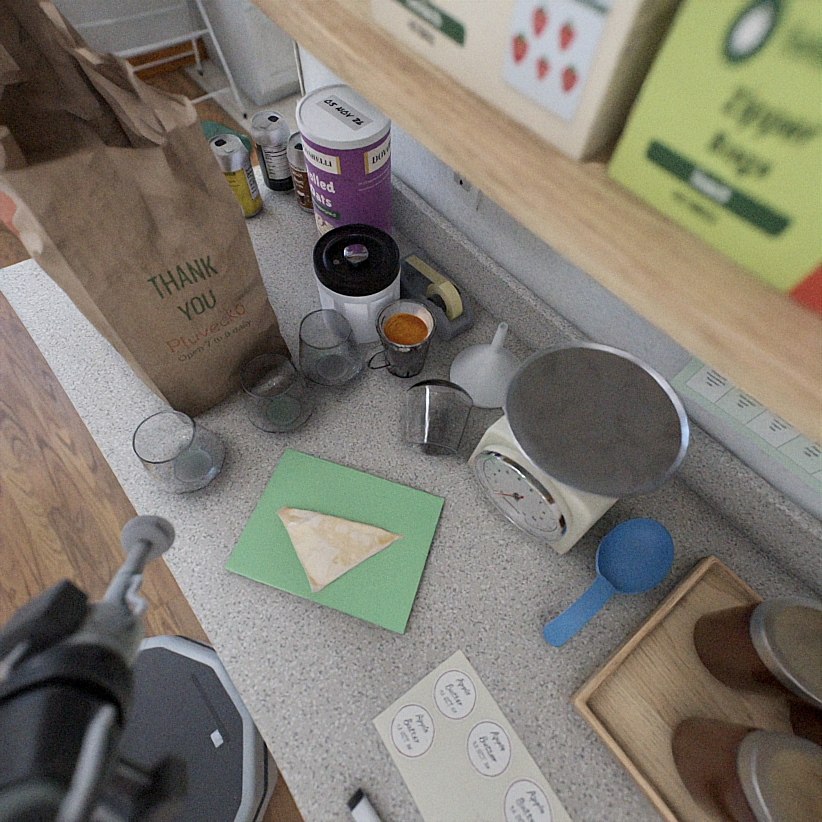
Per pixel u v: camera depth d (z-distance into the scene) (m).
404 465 0.678
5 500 1.570
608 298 0.629
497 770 0.519
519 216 0.296
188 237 0.513
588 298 0.655
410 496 0.647
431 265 0.860
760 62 0.211
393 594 0.589
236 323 0.616
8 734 0.245
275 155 0.862
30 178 0.415
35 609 0.298
